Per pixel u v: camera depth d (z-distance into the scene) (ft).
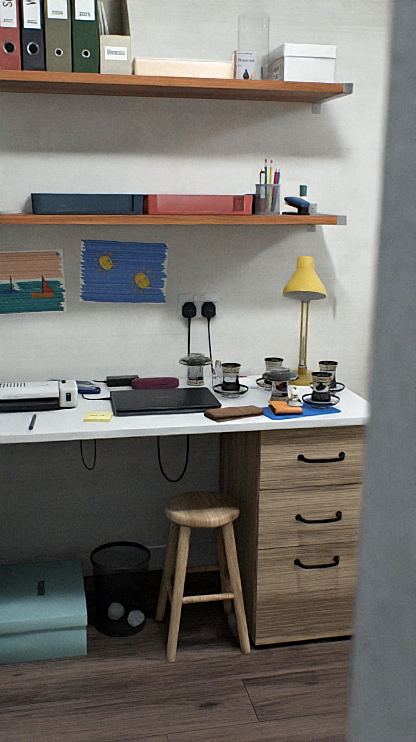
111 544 8.435
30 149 8.208
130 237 8.623
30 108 8.118
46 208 8.310
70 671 7.520
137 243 8.647
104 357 8.866
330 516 7.700
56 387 7.589
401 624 1.250
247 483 7.909
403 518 1.229
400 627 1.254
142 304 8.818
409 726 1.146
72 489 9.141
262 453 7.399
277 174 8.214
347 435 7.538
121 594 8.571
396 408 1.239
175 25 8.223
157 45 8.232
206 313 8.870
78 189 8.397
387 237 1.249
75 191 8.395
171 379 8.358
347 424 7.439
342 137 8.854
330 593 7.899
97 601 8.128
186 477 9.399
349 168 8.952
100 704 7.040
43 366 8.748
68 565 8.683
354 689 1.461
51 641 7.677
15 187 8.262
